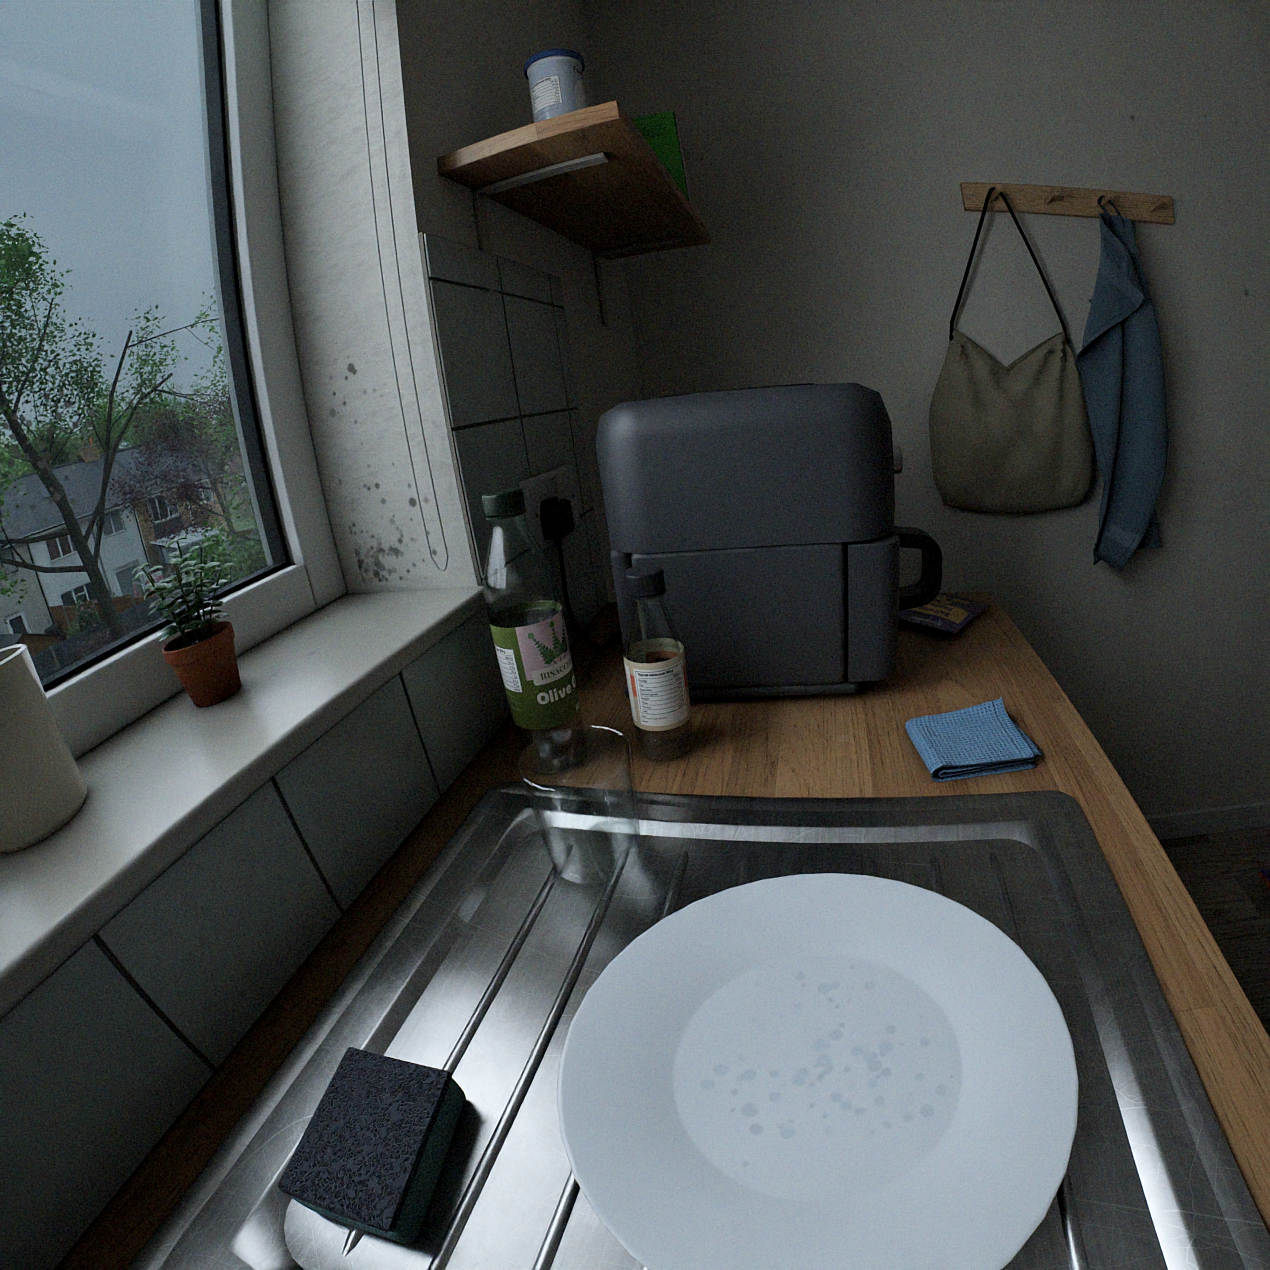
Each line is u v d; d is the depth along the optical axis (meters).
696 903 0.340
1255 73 0.522
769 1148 0.196
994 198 0.807
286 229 0.489
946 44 0.712
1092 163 0.725
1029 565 1.094
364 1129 0.196
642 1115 0.219
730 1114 0.217
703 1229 0.160
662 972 0.299
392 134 0.425
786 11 0.767
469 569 0.588
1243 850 1.041
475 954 0.343
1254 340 0.733
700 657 0.582
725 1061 0.246
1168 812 1.177
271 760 0.319
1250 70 0.523
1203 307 0.755
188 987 0.236
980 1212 0.138
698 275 1.065
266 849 0.313
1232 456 0.841
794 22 0.774
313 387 0.556
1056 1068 0.182
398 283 0.473
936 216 0.882
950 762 0.430
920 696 0.554
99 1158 0.155
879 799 0.421
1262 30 0.482
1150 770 1.157
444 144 0.481
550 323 0.741
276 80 0.416
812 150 0.894
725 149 0.937
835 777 0.463
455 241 0.525
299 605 0.569
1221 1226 0.103
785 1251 0.146
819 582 0.527
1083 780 0.383
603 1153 0.197
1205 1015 0.182
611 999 0.282
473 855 0.429
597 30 0.869
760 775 0.483
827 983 0.280
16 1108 0.130
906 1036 0.236
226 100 0.386
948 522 1.118
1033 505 1.001
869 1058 0.230
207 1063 0.234
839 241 0.961
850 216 0.933
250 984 0.279
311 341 0.536
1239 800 1.091
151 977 0.216
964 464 1.010
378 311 0.505
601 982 0.291
